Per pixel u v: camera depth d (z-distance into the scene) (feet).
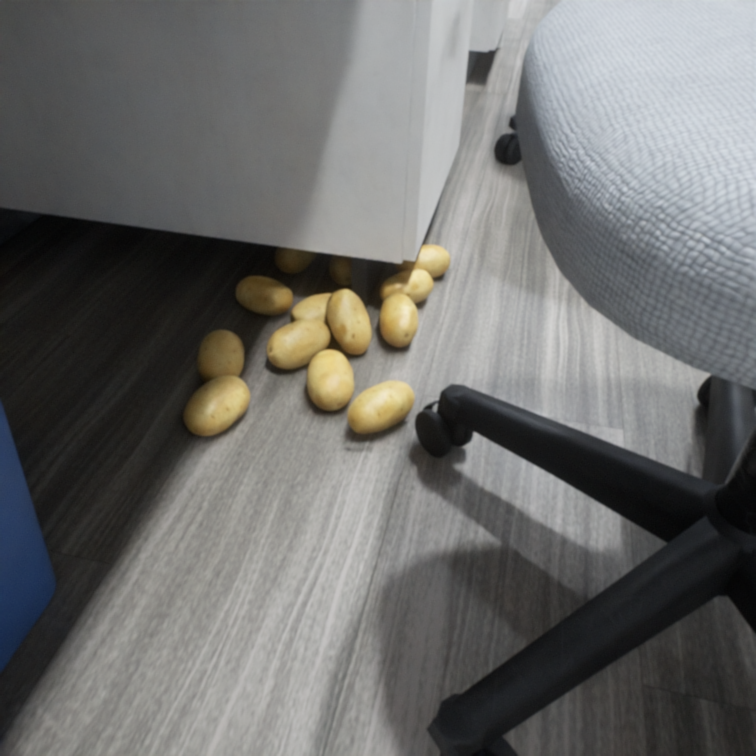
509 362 2.943
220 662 1.863
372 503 2.312
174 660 1.863
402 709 1.778
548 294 3.382
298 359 2.781
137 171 3.002
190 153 2.889
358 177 2.784
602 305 0.849
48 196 3.195
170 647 1.892
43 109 2.918
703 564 1.676
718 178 0.704
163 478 2.372
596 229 0.826
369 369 2.877
